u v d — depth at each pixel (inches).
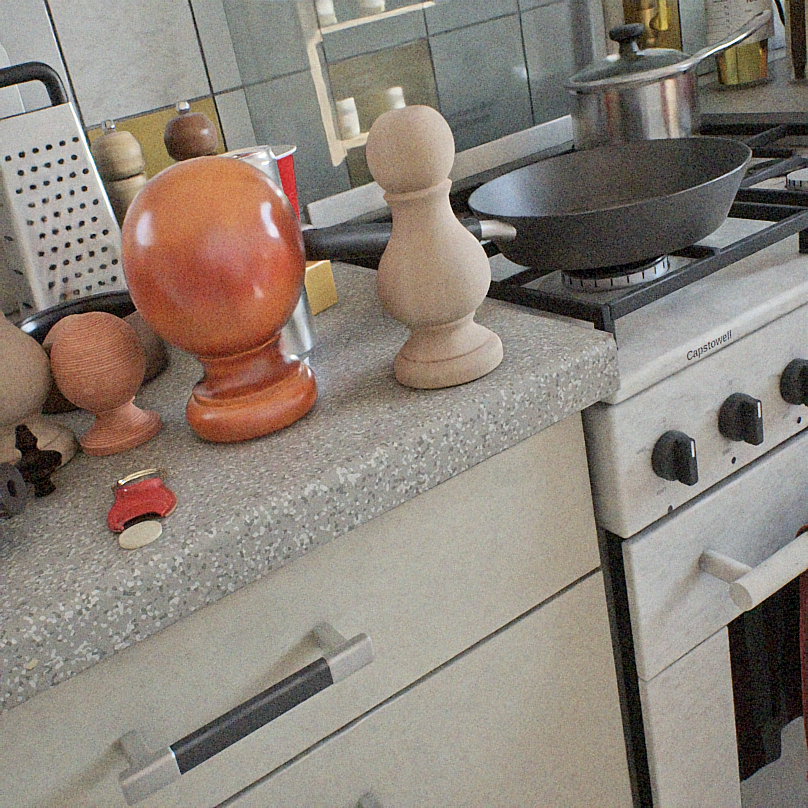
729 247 29.52
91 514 21.78
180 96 41.47
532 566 27.17
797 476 31.37
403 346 25.17
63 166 33.91
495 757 28.01
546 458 26.57
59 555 20.30
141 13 39.89
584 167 36.44
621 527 27.63
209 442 24.11
